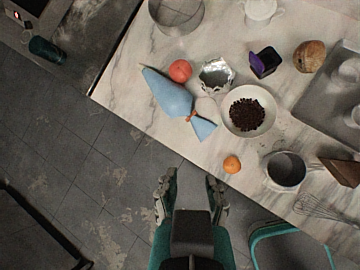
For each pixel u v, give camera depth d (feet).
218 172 2.212
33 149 6.603
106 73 2.703
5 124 7.043
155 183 5.399
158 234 0.552
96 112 6.081
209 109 2.299
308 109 2.026
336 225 1.882
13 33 3.254
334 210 1.897
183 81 2.258
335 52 2.000
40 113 6.658
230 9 2.339
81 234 5.851
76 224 5.924
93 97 2.723
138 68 2.512
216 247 0.507
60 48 2.818
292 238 3.708
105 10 2.804
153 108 2.479
